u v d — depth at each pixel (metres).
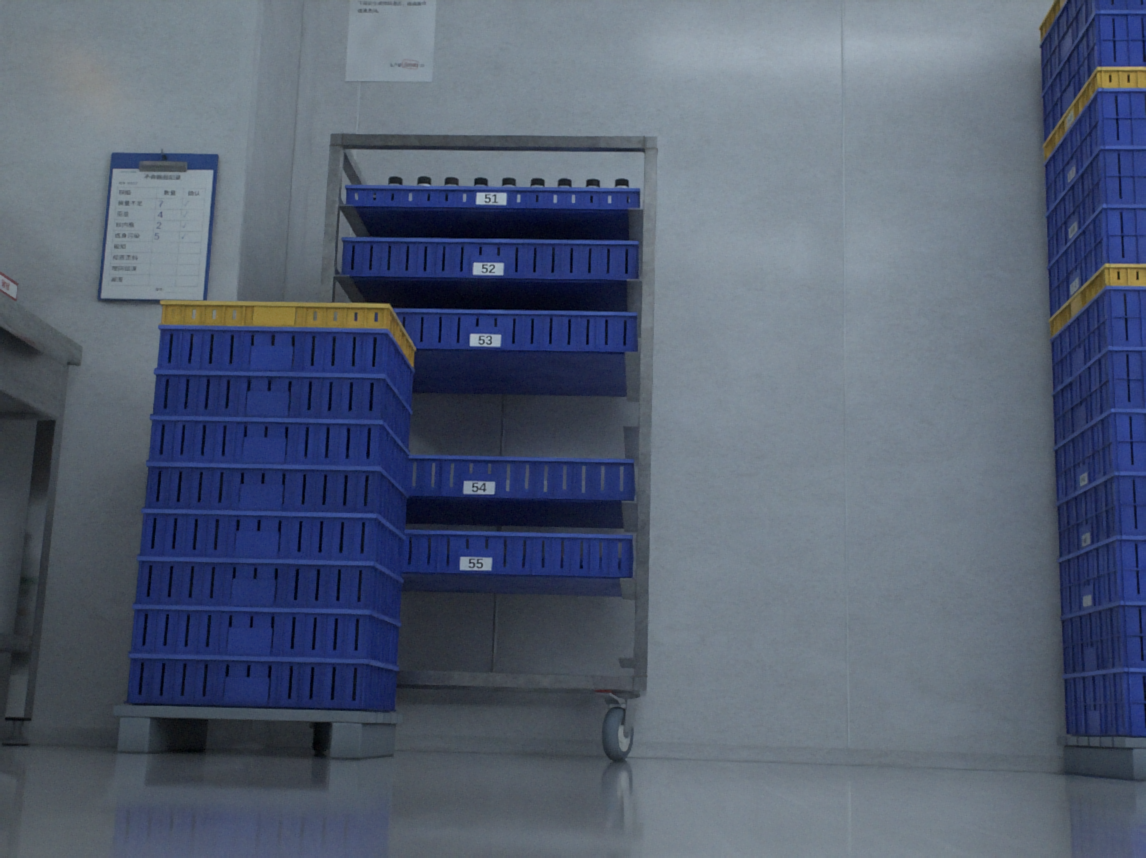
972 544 3.236
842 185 3.420
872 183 3.417
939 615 3.208
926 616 3.209
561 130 3.481
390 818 0.938
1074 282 3.055
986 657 3.185
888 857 0.758
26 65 3.144
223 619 2.434
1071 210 3.105
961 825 1.064
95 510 2.939
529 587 3.007
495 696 3.220
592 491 2.815
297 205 3.466
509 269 2.918
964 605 3.210
